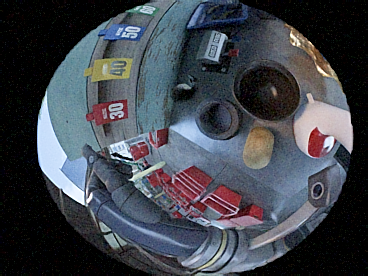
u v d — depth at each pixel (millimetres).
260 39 57
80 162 986
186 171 1522
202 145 303
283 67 50
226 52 134
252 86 132
